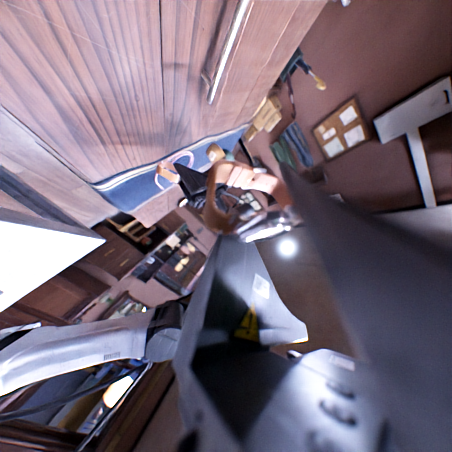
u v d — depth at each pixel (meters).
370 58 0.891
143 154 0.248
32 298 1.152
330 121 1.239
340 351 0.975
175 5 0.118
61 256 0.279
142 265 1.801
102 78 0.123
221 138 0.477
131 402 1.604
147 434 1.538
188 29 0.141
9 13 0.070
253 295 0.063
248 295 0.060
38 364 0.155
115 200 0.295
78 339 0.176
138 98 0.162
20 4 0.070
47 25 0.082
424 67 0.803
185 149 0.348
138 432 1.578
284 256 2.236
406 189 1.281
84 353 0.175
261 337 0.057
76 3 0.083
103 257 1.374
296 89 1.221
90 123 0.145
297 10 0.236
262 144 1.810
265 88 0.412
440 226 1.097
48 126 0.121
